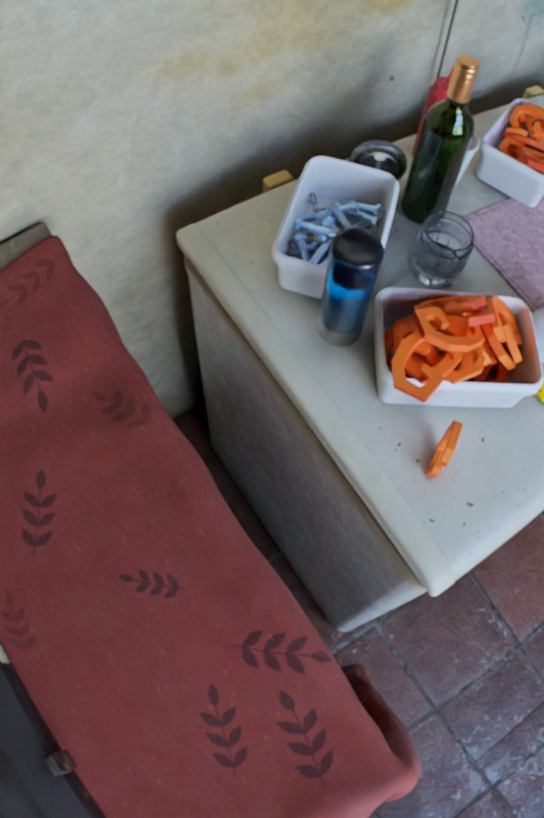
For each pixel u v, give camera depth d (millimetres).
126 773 585
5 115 687
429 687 1502
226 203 1127
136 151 888
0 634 639
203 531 694
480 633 1563
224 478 1714
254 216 942
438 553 744
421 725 1460
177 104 851
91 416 753
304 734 614
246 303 874
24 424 747
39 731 565
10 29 580
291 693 631
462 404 816
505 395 782
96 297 831
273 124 1007
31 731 549
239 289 883
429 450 798
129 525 699
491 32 1060
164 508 705
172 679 633
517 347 831
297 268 815
